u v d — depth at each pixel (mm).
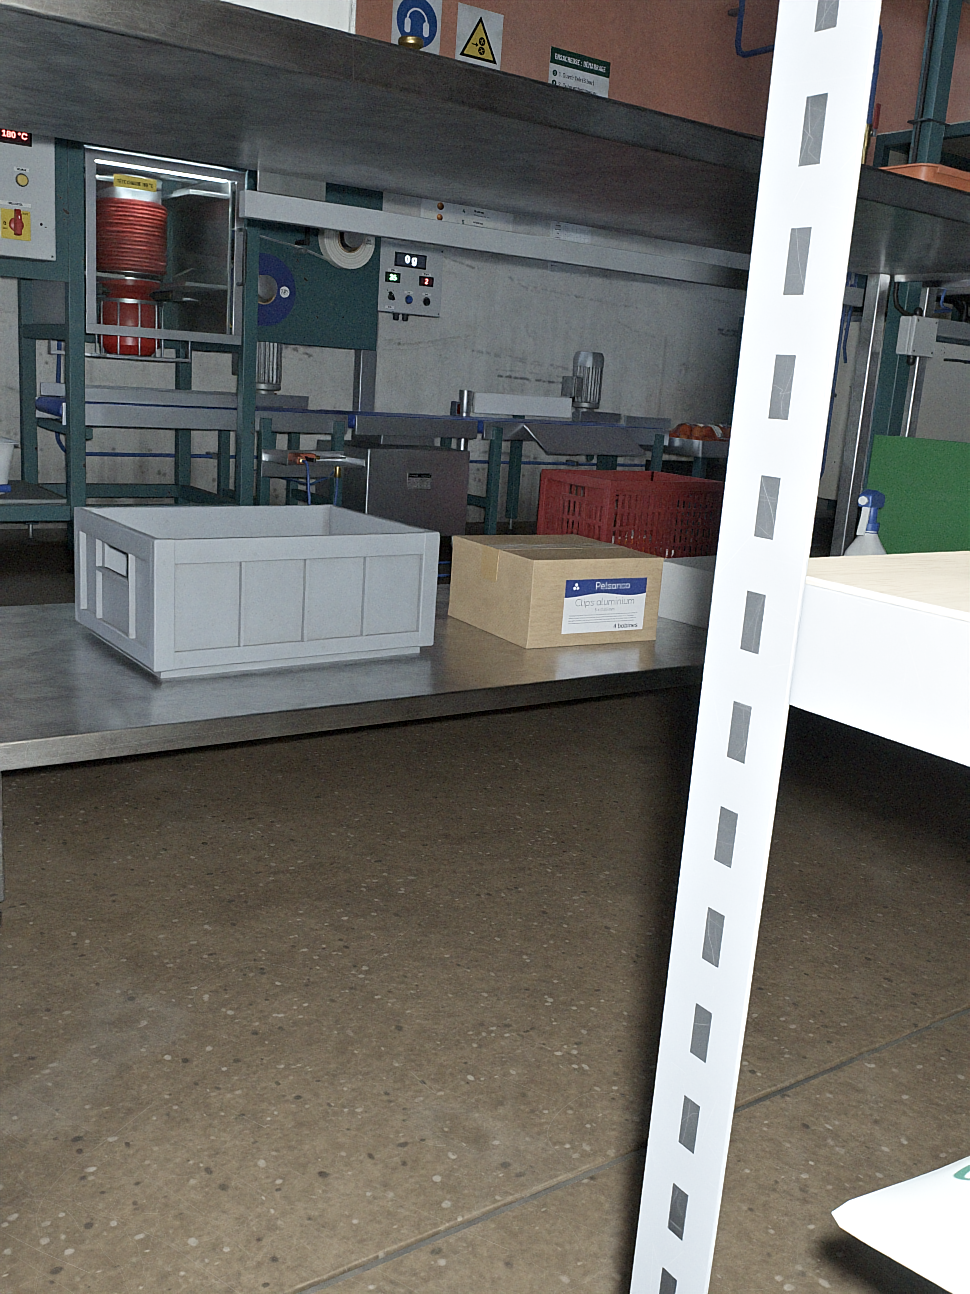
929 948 1274
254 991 1090
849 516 2708
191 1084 943
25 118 1509
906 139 5190
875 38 327
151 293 3482
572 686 1530
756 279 369
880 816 1674
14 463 3678
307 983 1111
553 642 1698
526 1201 842
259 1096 934
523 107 1255
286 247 3557
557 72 4465
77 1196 808
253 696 1342
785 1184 873
